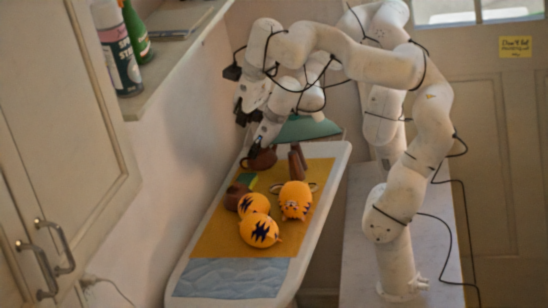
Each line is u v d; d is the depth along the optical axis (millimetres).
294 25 2199
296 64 2144
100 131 1655
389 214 2189
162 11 2526
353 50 2121
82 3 1601
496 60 2934
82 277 2157
